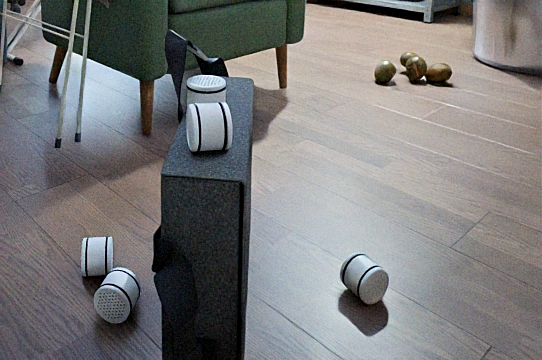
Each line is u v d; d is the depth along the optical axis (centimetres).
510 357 77.9
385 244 104.0
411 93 187.7
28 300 89.3
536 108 173.6
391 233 107.5
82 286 92.6
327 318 85.3
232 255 66.4
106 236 106.6
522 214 114.0
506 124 161.0
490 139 150.7
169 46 86.9
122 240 105.4
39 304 88.4
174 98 183.2
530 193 122.3
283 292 91.1
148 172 132.3
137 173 131.8
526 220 111.9
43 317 85.6
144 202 118.9
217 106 71.4
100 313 84.7
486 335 81.9
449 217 113.0
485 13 218.4
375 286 88.0
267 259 99.6
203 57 92.2
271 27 176.7
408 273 95.8
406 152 142.8
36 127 159.3
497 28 213.4
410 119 164.8
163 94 187.1
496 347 79.7
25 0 374.6
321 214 114.1
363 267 88.3
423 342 80.6
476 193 122.4
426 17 298.7
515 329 83.1
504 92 188.6
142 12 141.6
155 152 143.0
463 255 100.7
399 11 333.6
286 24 183.5
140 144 147.8
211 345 68.8
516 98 182.7
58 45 181.4
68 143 148.5
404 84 197.2
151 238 106.0
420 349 79.4
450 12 327.4
